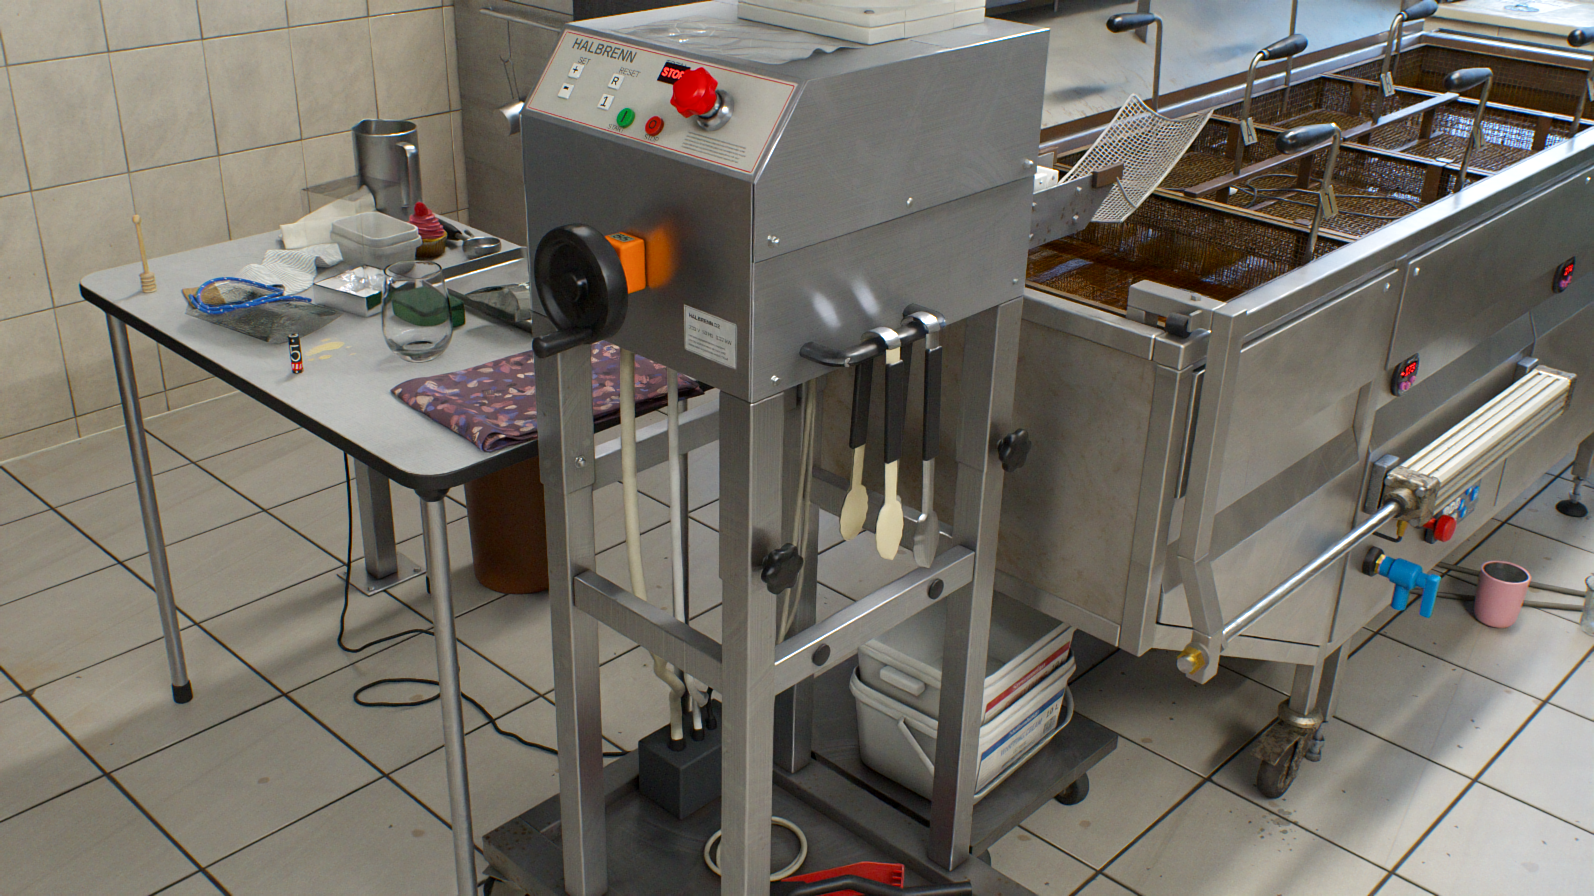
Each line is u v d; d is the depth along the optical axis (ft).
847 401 6.638
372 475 9.154
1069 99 8.051
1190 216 7.153
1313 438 6.658
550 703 8.367
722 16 5.203
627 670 8.655
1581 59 10.061
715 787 7.083
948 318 5.256
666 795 6.995
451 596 5.906
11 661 8.599
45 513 10.138
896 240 4.908
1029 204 5.396
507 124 11.829
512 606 9.235
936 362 4.922
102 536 9.879
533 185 5.081
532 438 5.813
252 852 7.236
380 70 11.947
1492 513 8.884
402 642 8.859
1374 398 6.895
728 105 4.466
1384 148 8.852
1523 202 7.529
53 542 9.798
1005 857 7.323
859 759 7.338
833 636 5.395
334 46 11.601
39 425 10.873
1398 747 8.175
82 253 10.709
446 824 7.455
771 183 4.392
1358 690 8.641
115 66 10.469
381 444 5.749
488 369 6.350
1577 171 8.067
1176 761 8.021
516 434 5.778
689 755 6.933
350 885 7.051
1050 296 5.783
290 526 10.063
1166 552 5.909
